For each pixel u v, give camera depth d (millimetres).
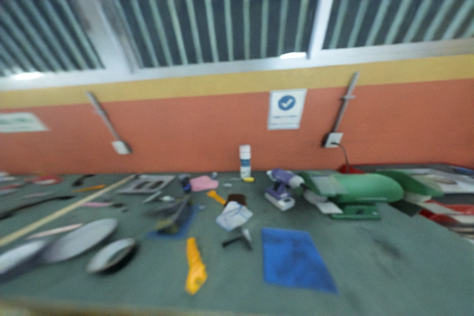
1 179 928
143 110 711
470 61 531
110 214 518
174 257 338
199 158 881
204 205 546
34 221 498
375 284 264
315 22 516
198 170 944
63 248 368
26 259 317
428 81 575
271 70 581
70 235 396
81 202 634
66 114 745
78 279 298
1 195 717
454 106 626
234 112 693
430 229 383
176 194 643
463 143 730
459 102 615
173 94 658
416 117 663
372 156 807
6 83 685
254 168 908
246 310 237
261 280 280
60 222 486
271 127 729
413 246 336
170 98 668
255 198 578
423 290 252
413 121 675
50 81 659
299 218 450
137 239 397
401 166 769
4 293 279
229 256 333
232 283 277
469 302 233
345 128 714
